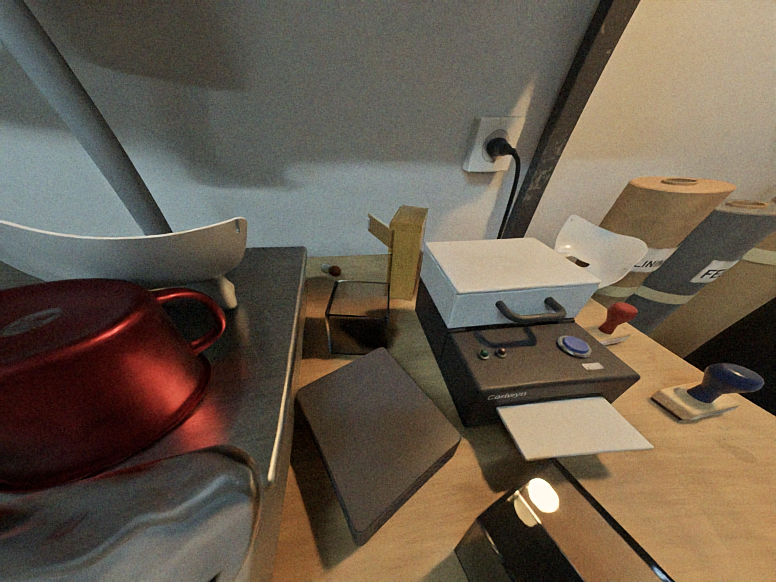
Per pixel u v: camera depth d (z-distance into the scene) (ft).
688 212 1.509
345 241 1.933
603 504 0.834
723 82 1.802
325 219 1.806
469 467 0.867
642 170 2.040
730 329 1.368
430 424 0.845
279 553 0.709
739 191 2.322
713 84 1.796
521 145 1.753
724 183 1.555
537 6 1.400
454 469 0.859
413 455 0.773
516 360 0.911
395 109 1.504
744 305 2.133
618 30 1.406
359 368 0.999
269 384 0.681
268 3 1.232
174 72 1.306
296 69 1.348
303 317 1.229
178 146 1.455
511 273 1.002
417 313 1.388
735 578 0.772
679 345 2.420
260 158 1.533
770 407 1.280
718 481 0.926
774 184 2.341
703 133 1.967
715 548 0.806
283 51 1.309
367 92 1.440
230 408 0.631
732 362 1.322
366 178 1.691
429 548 0.724
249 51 1.296
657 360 1.287
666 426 1.041
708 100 1.844
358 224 1.869
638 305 2.127
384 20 1.311
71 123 0.980
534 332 1.028
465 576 0.697
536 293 0.968
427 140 1.625
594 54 1.435
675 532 0.814
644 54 1.618
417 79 1.449
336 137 1.531
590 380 0.875
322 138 1.523
